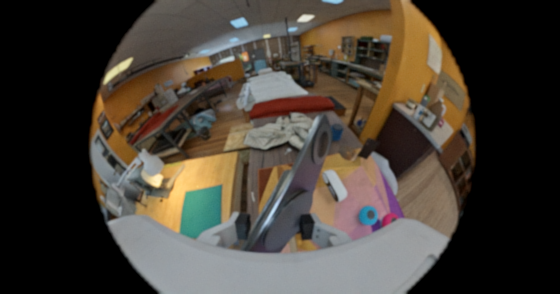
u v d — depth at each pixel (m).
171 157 1.891
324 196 0.437
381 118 0.853
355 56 2.671
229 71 5.443
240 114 2.640
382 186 0.399
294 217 0.072
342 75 3.948
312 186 0.092
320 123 0.077
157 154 1.602
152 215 0.347
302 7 1.892
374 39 1.635
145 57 1.055
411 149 0.603
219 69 5.190
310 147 0.072
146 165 0.288
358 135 1.416
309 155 0.074
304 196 0.075
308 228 0.067
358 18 1.720
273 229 0.055
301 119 0.705
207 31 2.244
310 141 0.071
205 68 6.637
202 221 0.371
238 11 1.638
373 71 2.078
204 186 0.511
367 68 2.391
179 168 0.626
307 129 0.691
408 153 0.641
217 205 0.430
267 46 7.796
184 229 0.331
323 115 0.079
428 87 0.508
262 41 7.365
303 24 3.948
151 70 2.213
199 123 2.105
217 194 0.471
